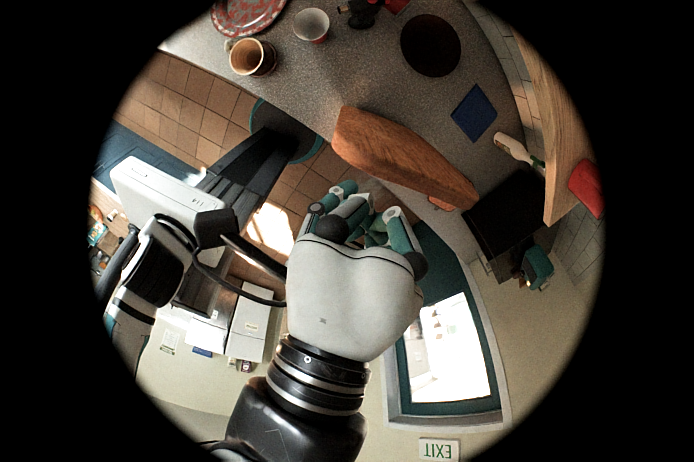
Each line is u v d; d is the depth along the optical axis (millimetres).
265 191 663
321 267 77
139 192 179
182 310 2411
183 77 692
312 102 410
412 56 301
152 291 170
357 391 61
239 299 2962
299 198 1769
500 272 623
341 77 359
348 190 182
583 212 246
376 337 70
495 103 353
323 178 1601
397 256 78
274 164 806
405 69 333
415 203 696
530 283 480
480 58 260
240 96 963
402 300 73
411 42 271
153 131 932
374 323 71
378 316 71
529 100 259
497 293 852
